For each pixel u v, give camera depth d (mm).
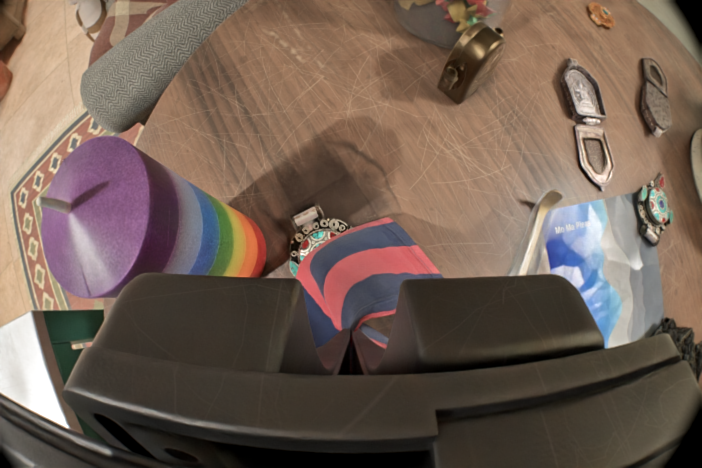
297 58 271
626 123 242
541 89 252
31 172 1132
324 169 253
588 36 259
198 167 261
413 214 244
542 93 252
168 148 267
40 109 1195
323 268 185
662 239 223
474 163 246
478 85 242
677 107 240
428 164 249
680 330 194
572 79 246
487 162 246
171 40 394
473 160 247
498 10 268
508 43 261
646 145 237
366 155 252
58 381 209
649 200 217
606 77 250
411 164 249
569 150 242
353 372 120
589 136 238
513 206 239
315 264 193
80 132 1130
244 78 271
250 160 259
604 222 231
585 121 236
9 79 1250
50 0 1380
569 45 258
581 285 225
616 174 236
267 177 256
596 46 256
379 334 203
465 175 245
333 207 248
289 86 267
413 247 205
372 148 253
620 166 237
